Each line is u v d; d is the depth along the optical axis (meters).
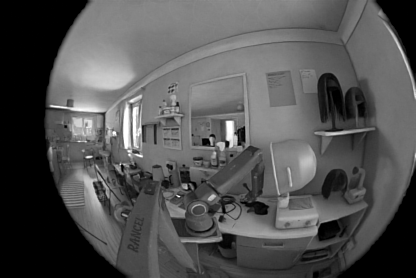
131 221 0.051
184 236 0.277
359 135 0.528
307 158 0.472
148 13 0.447
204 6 0.549
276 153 0.542
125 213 0.745
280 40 0.873
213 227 0.339
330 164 0.700
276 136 0.888
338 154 0.678
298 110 0.832
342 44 0.621
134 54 0.885
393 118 0.188
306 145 0.526
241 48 1.018
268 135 0.911
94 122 2.884
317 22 0.567
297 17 0.594
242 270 0.432
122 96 2.034
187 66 1.250
